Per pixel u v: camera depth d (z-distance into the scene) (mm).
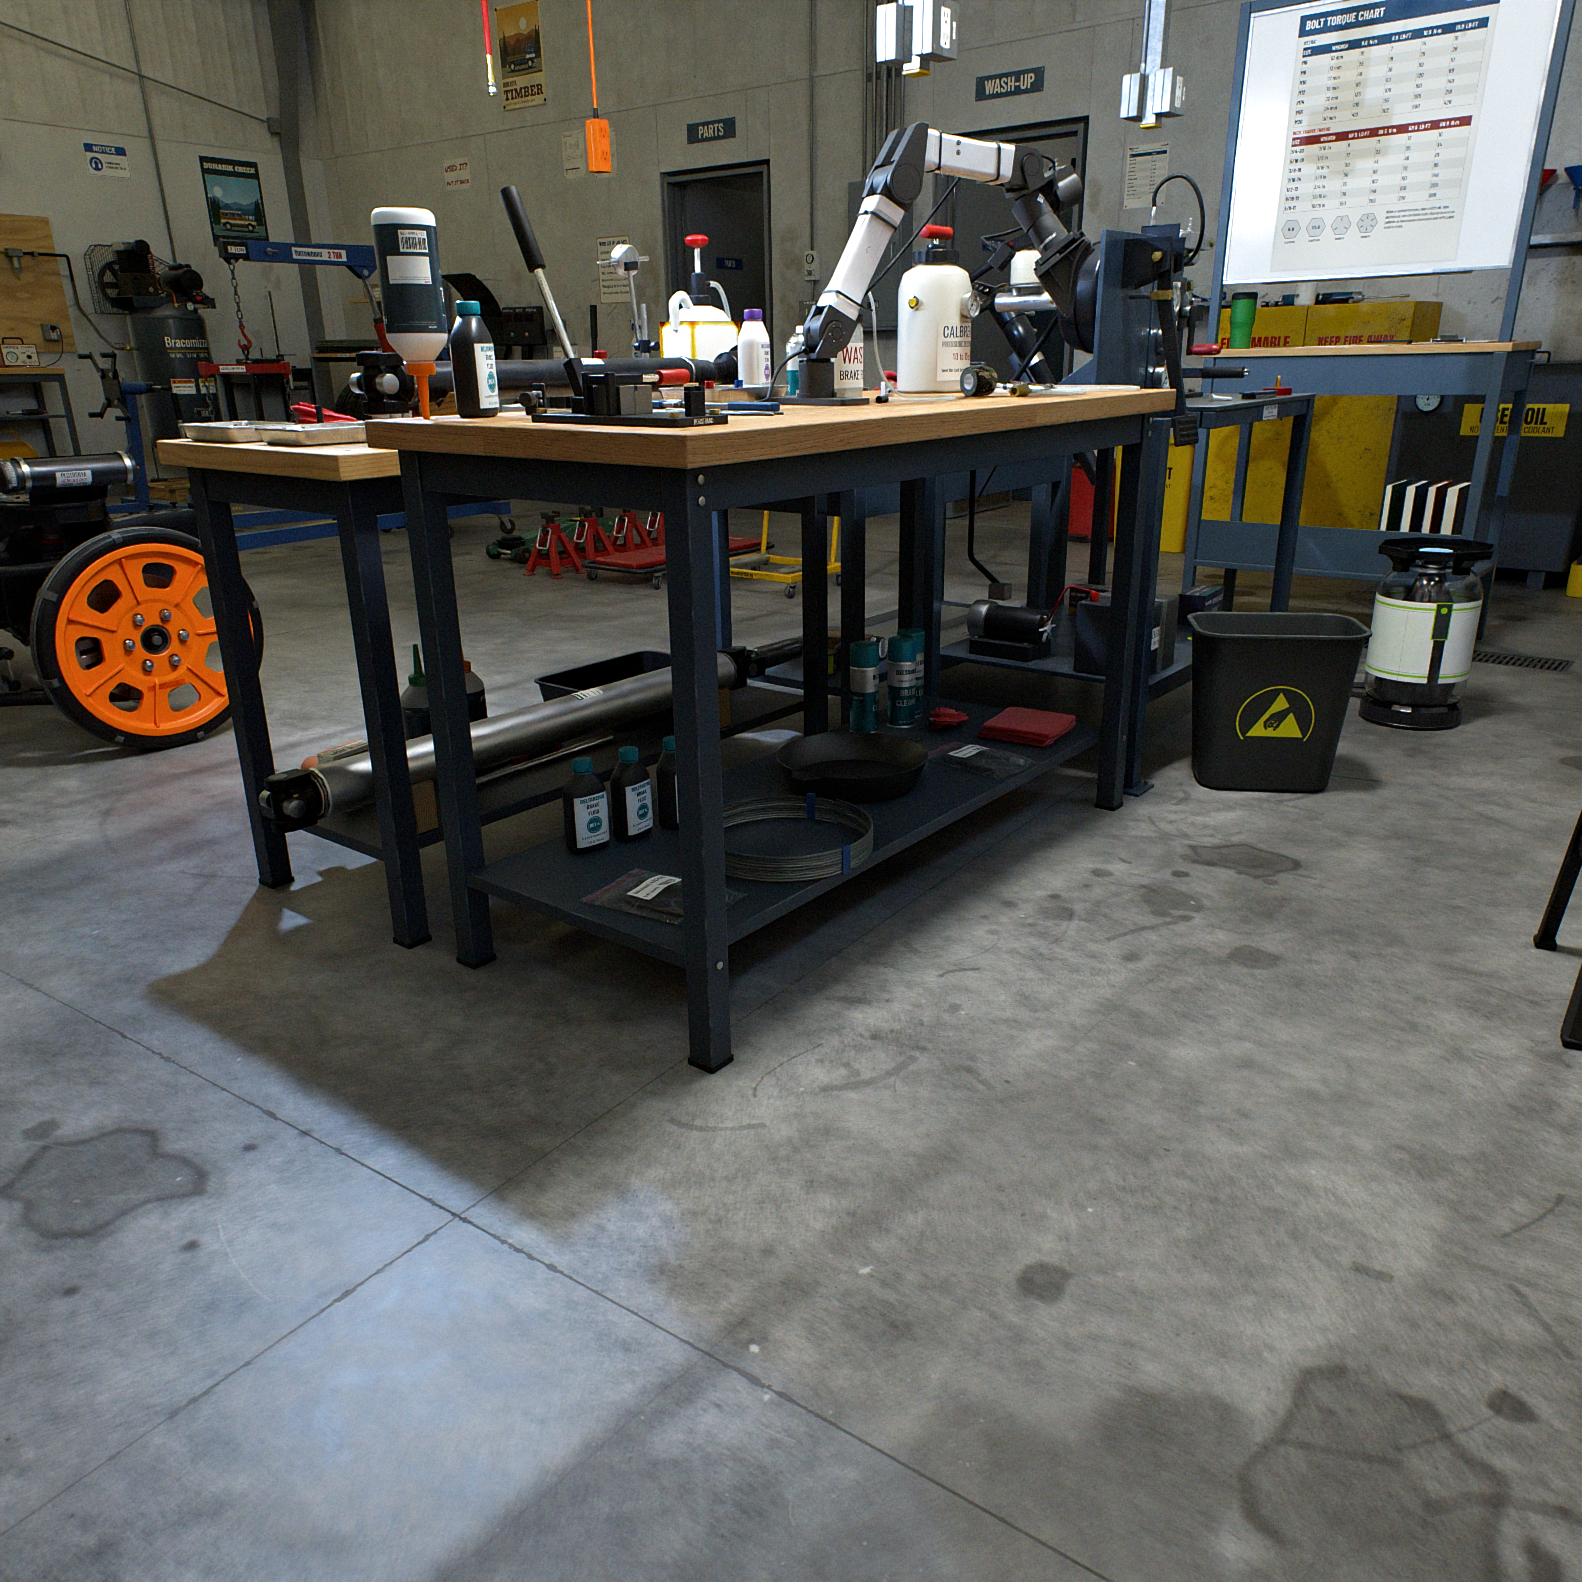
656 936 1840
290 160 9935
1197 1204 1532
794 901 1976
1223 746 2889
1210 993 2023
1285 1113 1709
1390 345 3946
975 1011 1978
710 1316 1366
